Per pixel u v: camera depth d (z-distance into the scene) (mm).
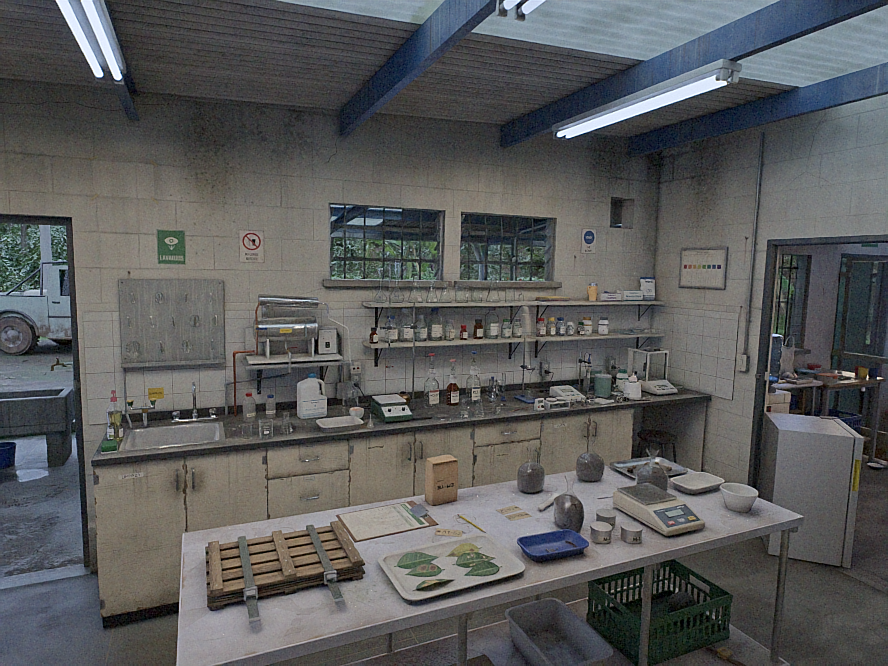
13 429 4777
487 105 3505
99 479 2649
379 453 3220
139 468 2714
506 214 4147
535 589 1650
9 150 2901
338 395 3708
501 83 3093
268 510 2993
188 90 3083
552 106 3464
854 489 3420
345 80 2972
